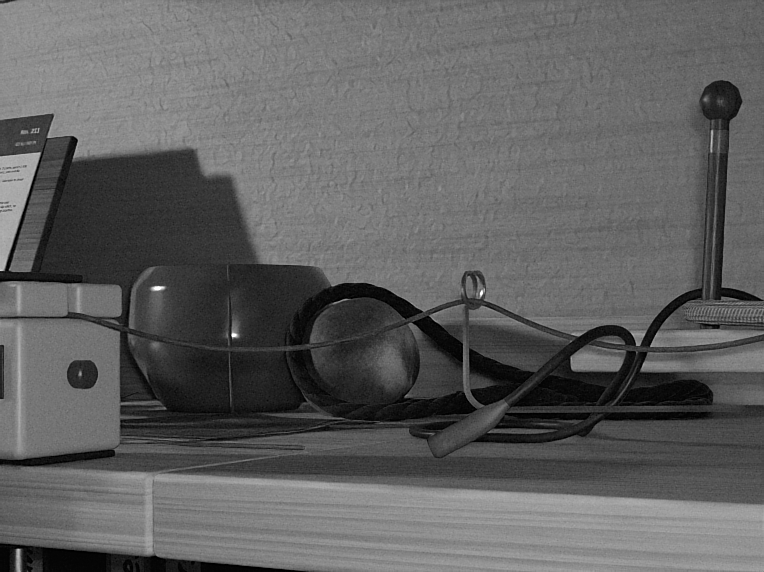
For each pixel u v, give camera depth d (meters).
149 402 1.244
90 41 1.453
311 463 0.635
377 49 1.277
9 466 0.644
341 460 0.649
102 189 1.440
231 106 1.359
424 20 1.253
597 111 1.167
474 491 0.523
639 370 0.721
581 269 1.170
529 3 1.201
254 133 1.344
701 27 1.124
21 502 0.637
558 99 1.185
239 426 0.862
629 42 1.154
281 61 1.330
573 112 1.178
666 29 1.138
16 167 1.343
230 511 0.578
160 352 1.051
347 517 0.549
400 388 0.962
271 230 1.331
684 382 0.984
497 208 1.211
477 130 1.223
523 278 1.197
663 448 0.697
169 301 1.047
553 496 0.507
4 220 1.319
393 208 1.264
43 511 0.630
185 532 0.589
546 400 0.962
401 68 1.264
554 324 1.140
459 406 0.932
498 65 1.214
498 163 1.212
